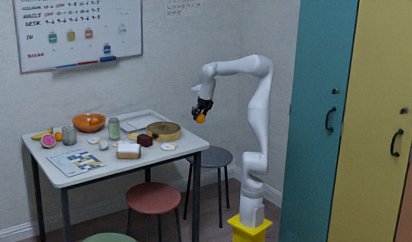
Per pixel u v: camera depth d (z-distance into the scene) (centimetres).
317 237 215.2
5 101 249.1
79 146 235.5
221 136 327.4
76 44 256.8
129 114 280.6
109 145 235.1
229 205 300.2
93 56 263.6
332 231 205.9
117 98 280.0
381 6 166.1
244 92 315.8
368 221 186.8
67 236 210.7
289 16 265.3
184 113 306.5
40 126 262.5
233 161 339.9
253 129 177.5
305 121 210.1
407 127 164.4
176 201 229.7
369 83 175.9
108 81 273.9
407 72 161.1
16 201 269.2
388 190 175.9
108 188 296.1
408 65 160.3
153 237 273.0
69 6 248.7
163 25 279.9
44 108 260.4
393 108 168.3
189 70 298.3
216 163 269.7
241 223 183.7
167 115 300.7
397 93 165.9
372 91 175.2
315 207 213.2
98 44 262.8
